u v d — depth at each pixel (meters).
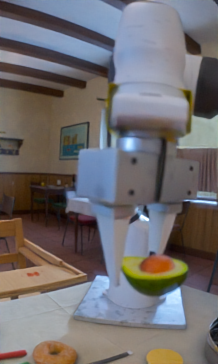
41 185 5.374
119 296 0.660
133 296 0.643
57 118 6.207
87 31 3.056
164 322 0.560
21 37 3.226
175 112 0.204
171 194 0.279
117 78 0.272
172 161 0.276
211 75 0.317
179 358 0.418
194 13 2.480
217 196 3.160
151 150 0.258
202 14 2.469
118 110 0.210
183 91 0.263
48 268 0.978
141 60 0.253
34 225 4.989
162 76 0.249
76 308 0.650
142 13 0.250
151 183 0.256
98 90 5.018
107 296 0.699
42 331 0.518
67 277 0.875
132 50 0.254
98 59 4.142
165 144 0.260
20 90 5.849
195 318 0.592
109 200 0.231
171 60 0.253
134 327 0.563
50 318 0.583
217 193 3.161
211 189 3.186
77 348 0.466
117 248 0.262
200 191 3.295
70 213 5.698
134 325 0.564
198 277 2.628
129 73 0.258
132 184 0.240
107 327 0.561
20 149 5.984
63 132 5.946
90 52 3.857
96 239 4.242
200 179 3.288
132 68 0.257
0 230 1.208
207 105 0.337
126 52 0.259
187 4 2.318
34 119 6.176
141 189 0.248
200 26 2.757
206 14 2.452
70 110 5.770
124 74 0.263
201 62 0.324
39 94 6.207
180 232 3.580
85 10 2.610
